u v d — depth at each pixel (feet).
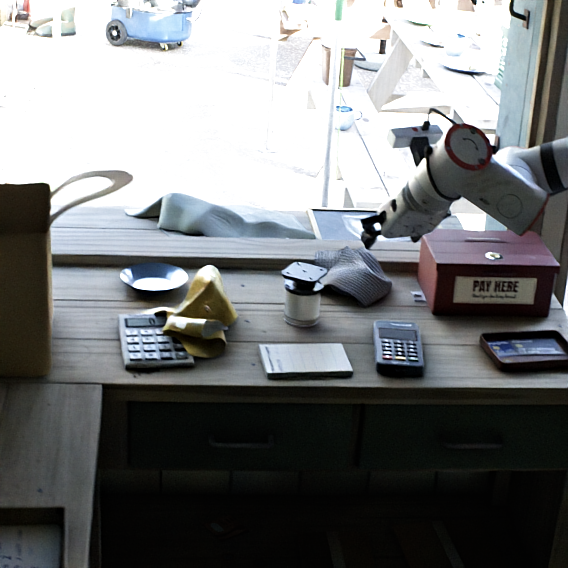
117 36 25.404
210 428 6.451
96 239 7.800
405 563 7.730
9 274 6.009
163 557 7.639
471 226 17.017
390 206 6.487
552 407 6.583
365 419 6.510
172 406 6.378
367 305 7.314
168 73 23.667
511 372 6.623
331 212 8.665
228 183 18.029
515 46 8.798
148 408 6.371
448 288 7.162
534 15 8.446
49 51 24.847
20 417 5.883
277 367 6.450
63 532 5.036
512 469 6.796
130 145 19.413
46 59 24.190
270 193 17.741
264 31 27.589
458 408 6.532
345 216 8.610
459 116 13.953
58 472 5.469
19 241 5.948
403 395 6.427
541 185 6.302
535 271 7.149
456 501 8.410
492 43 15.535
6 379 6.216
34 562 4.823
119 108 21.284
